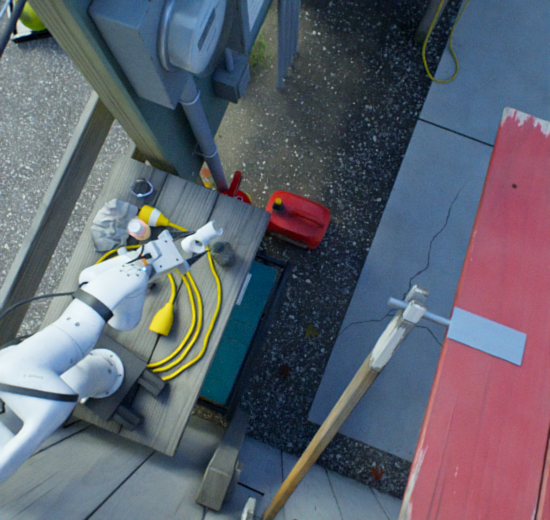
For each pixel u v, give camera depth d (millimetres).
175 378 1476
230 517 1329
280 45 2176
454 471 576
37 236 1307
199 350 1486
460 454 583
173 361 1482
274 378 2381
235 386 2039
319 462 2328
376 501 2078
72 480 1181
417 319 633
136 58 921
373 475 2317
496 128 2532
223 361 1942
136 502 1199
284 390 2374
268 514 1229
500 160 733
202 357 1484
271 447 2291
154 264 1199
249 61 2585
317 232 2254
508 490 574
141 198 1545
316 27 2609
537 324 648
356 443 2338
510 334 638
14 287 1292
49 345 909
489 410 604
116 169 1557
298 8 2212
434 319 640
